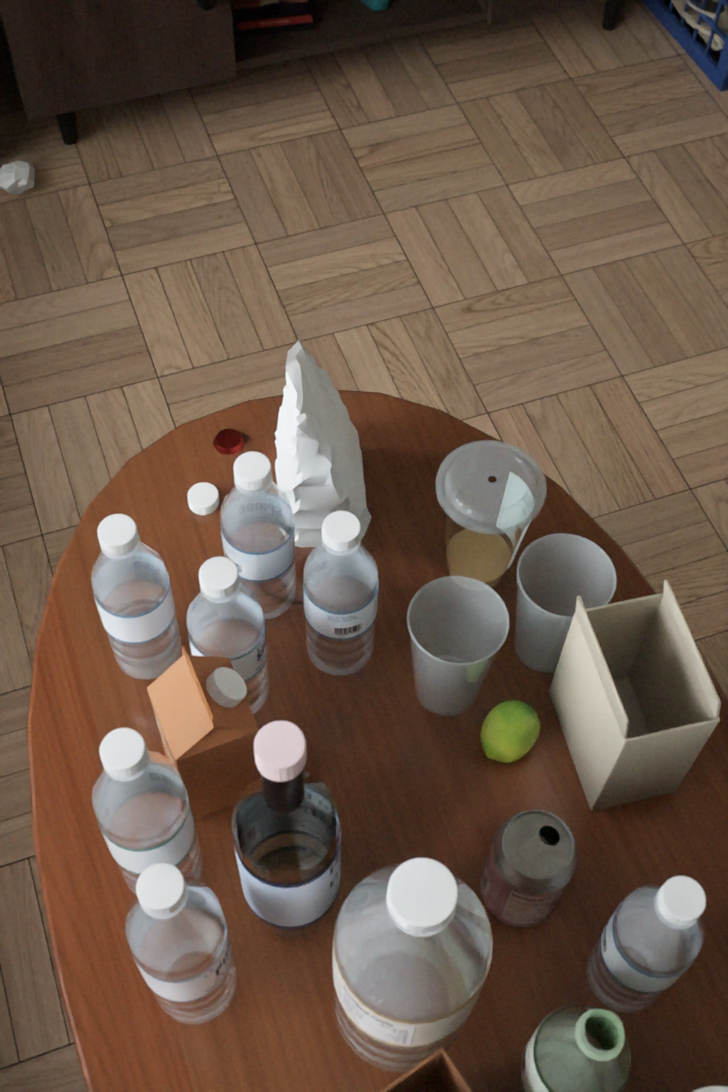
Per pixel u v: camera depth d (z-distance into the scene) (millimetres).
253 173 2194
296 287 2051
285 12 2210
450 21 2241
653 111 2311
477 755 1124
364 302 2037
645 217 2160
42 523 1793
